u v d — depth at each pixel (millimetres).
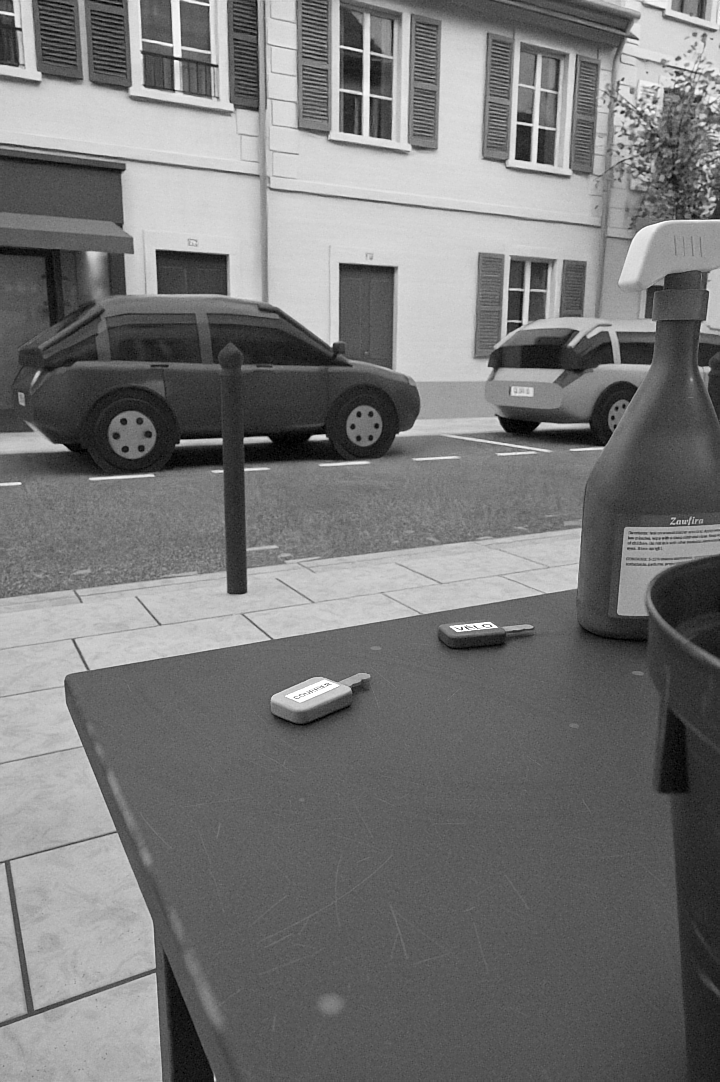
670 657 160
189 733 392
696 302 491
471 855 298
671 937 256
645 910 269
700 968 174
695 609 216
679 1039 218
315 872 287
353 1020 223
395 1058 211
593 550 524
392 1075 206
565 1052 213
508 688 449
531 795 339
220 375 3023
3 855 1525
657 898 275
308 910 267
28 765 1859
